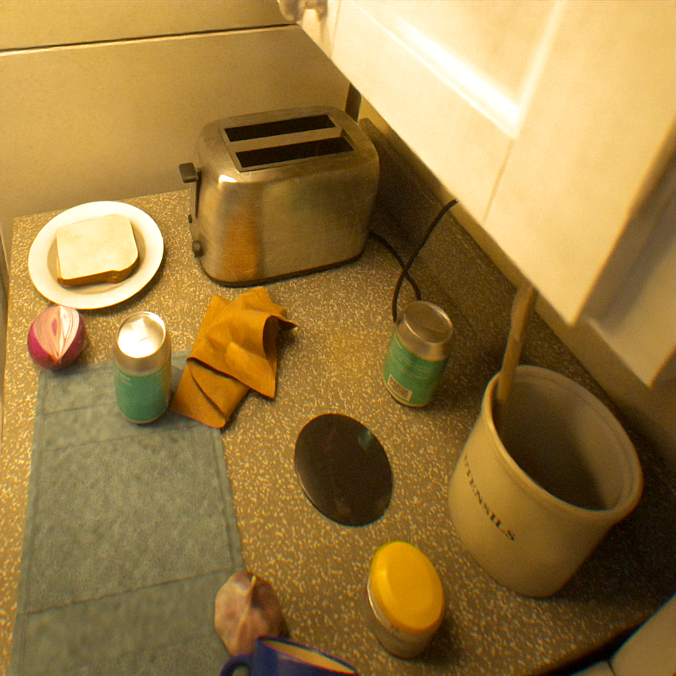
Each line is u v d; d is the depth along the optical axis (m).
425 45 0.327
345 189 0.761
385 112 0.368
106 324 0.743
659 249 0.218
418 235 0.863
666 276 0.217
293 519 0.563
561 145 0.236
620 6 0.205
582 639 0.494
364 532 0.555
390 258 0.858
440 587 0.476
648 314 0.225
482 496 0.512
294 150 0.797
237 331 0.705
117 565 0.522
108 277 0.789
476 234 0.765
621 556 0.546
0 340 1.069
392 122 0.361
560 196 0.239
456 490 0.559
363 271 0.835
